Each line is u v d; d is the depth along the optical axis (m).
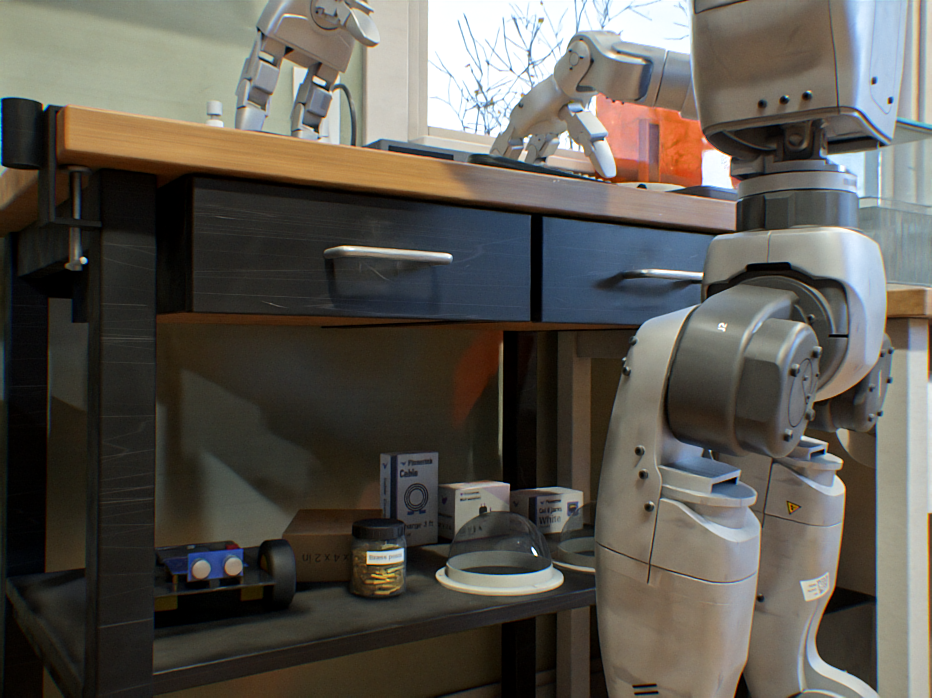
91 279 0.667
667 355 0.581
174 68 1.188
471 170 0.775
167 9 1.184
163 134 0.629
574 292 0.856
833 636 1.279
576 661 1.477
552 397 1.547
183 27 1.195
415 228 0.757
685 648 0.580
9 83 1.080
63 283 1.041
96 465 0.648
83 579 0.989
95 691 0.644
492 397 1.476
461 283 0.783
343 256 0.692
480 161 0.871
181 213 0.675
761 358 0.551
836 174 0.653
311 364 1.296
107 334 0.646
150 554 0.663
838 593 1.398
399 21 1.360
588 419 1.493
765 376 0.549
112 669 0.649
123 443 0.653
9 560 1.003
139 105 1.163
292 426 1.280
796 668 0.771
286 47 0.832
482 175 0.781
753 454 0.780
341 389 1.323
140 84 1.164
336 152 0.704
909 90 2.171
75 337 1.120
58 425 1.109
